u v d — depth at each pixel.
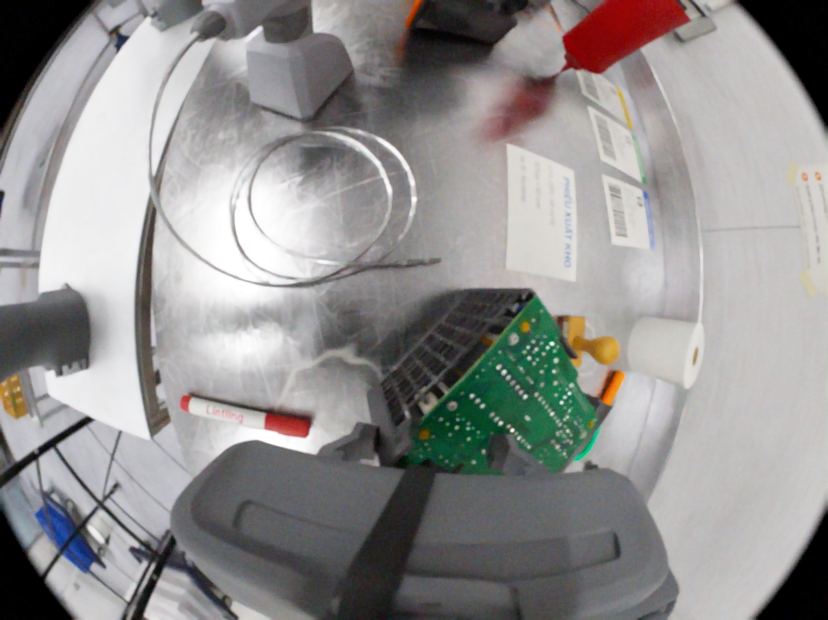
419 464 0.156
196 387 0.197
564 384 0.165
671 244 0.323
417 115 0.219
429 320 0.245
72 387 0.224
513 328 0.149
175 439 0.903
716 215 0.253
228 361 0.204
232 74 0.162
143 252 0.282
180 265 0.183
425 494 0.086
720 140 0.186
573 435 0.175
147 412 0.298
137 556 0.612
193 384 0.196
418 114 0.219
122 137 0.210
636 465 0.374
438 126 0.225
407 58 0.206
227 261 0.195
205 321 0.195
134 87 0.186
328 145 0.204
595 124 0.274
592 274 0.290
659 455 0.326
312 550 0.061
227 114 0.172
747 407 0.194
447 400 0.144
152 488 0.858
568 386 0.166
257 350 0.210
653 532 0.052
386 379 0.232
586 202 0.279
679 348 0.239
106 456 0.749
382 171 0.216
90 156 0.184
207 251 0.189
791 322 0.115
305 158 0.201
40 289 0.170
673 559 0.226
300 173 0.202
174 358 0.189
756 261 0.183
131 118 0.207
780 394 0.125
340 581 0.050
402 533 0.063
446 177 0.234
